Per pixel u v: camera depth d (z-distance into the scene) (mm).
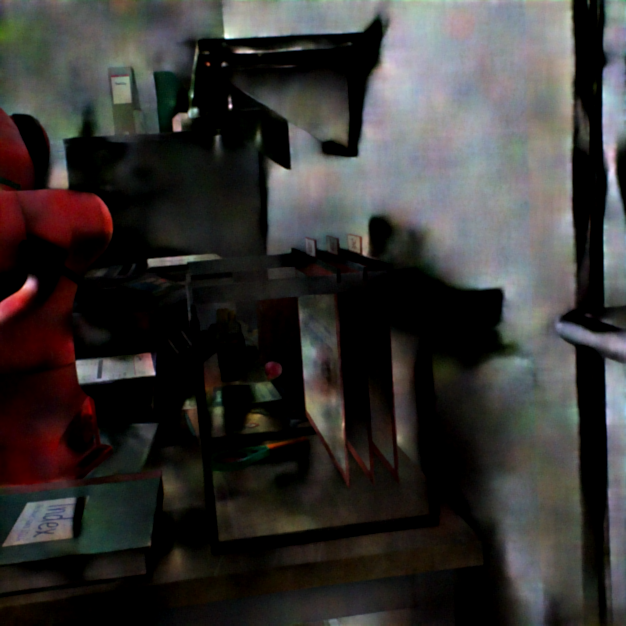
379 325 951
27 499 989
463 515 977
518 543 814
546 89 625
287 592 866
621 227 569
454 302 933
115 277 2244
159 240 2756
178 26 3887
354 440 1020
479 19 786
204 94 1680
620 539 614
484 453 884
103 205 1181
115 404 1432
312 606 873
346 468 932
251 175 2770
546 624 726
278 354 1737
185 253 2775
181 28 3890
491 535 888
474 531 943
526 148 707
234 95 1733
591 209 603
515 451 797
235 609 861
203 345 1800
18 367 1133
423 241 1029
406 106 1049
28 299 1136
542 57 628
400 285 891
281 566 843
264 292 870
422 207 1020
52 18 3802
